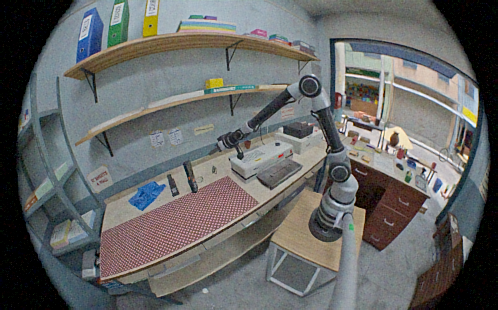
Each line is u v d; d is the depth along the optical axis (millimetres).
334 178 370
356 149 1076
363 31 828
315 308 582
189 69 729
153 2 232
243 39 658
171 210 613
